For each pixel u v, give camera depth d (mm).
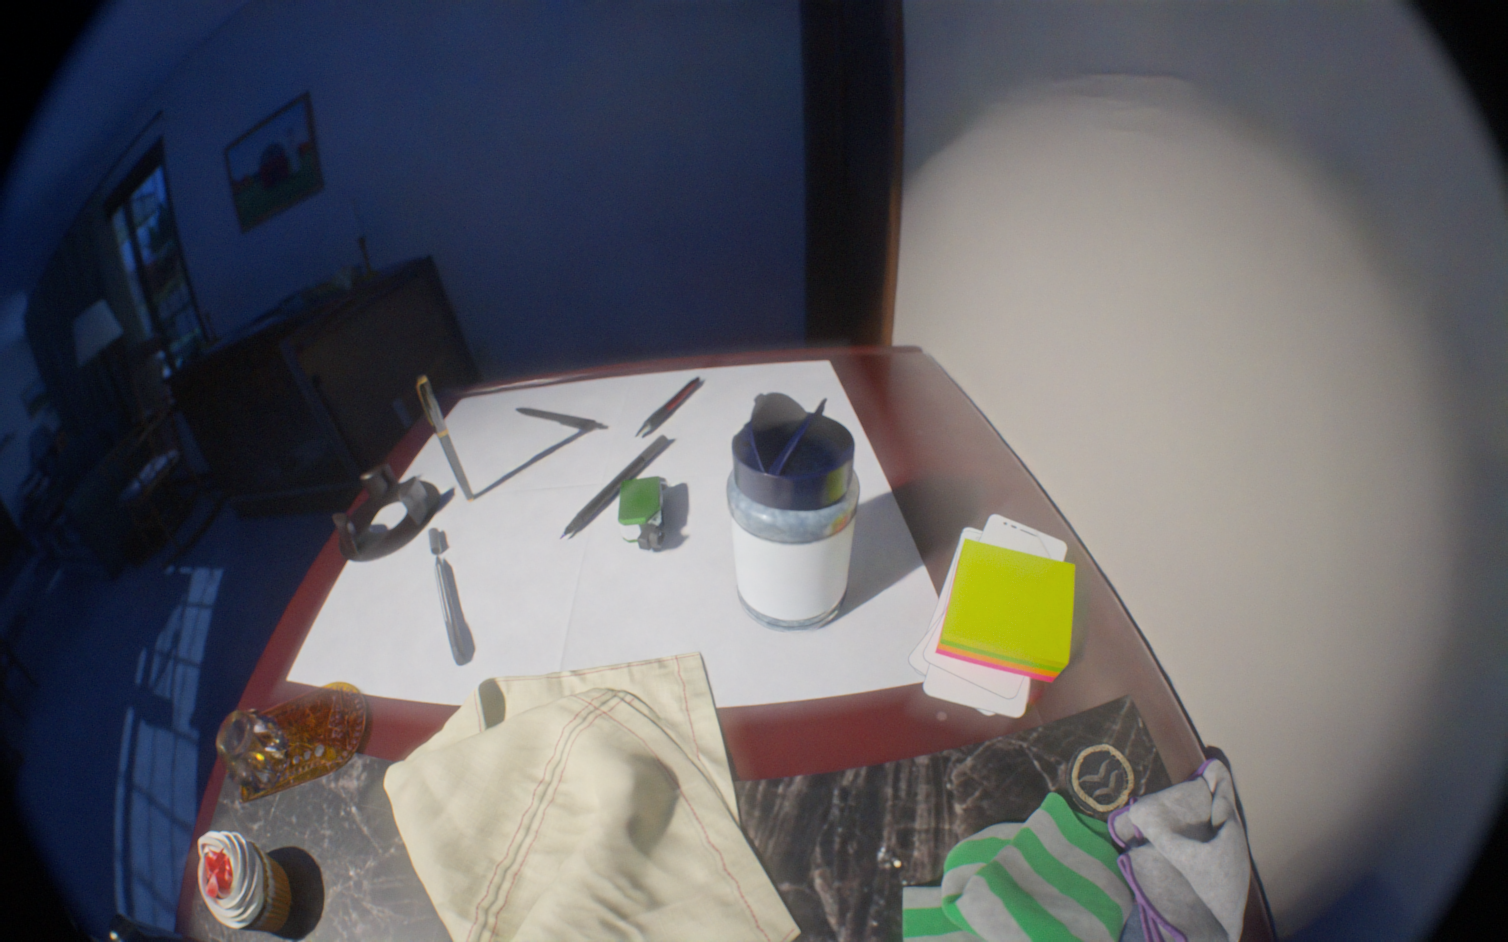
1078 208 340
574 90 1269
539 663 300
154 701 740
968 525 392
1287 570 178
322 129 1097
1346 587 131
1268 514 195
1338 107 71
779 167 1523
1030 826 183
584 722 251
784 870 196
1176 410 276
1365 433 118
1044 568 292
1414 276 66
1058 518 392
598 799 204
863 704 274
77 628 784
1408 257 67
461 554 383
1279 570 185
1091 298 355
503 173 1411
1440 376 63
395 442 1312
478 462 496
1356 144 72
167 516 1594
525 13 1048
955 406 551
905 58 591
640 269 1712
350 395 1115
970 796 217
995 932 129
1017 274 467
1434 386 68
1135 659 270
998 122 420
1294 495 174
